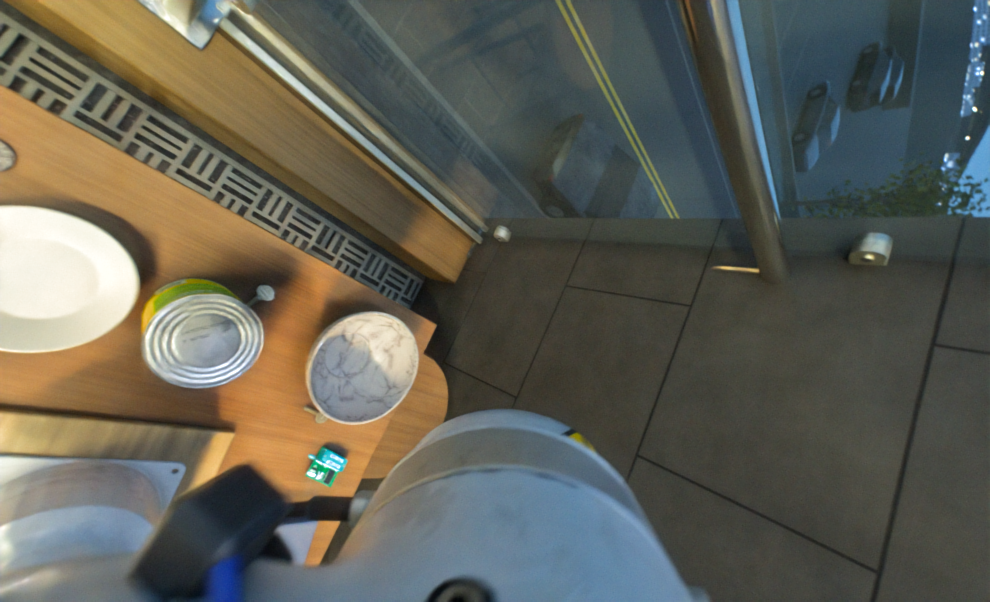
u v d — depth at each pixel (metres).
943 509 0.455
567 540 0.057
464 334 1.120
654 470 0.656
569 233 1.027
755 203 0.508
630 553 0.060
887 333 0.548
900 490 0.481
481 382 0.996
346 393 0.469
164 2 0.693
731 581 0.538
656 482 0.646
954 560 0.434
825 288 0.615
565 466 0.080
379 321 0.469
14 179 0.290
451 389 1.055
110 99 0.806
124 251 0.316
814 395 0.567
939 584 0.434
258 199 1.004
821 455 0.536
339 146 0.949
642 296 0.811
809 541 0.509
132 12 0.687
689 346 0.707
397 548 0.058
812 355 0.589
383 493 0.084
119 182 0.325
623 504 0.078
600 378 0.792
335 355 0.470
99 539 0.288
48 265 0.302
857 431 0.524
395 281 1.310
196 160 0.909
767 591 0.513
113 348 0.340
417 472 0.083
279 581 0.050
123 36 0.684
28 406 0.314
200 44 0.745
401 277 1.323
